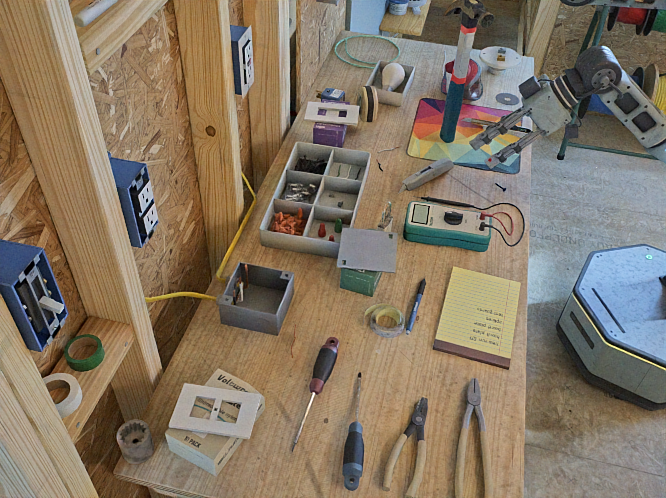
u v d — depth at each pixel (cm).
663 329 190.9
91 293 88.5
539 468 185.9
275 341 107.7
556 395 203.9
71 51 64.3
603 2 160.1
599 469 186.5
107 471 110.4
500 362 105.5
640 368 187.6
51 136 70.1
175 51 105.1
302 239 120.1
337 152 141.4
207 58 106.2
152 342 98.6
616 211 270.6
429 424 97.7
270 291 115.4
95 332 90.2
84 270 85.3
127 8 74.7
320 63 173.1
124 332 90.5
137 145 98.3
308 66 160.1
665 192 281.3
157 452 92.6
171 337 127.7
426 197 135.4
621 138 310.3
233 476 90.5
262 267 112.5
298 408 98.7
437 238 124.7
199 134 117.5
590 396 204.2
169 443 91.2
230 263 120.3
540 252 250.8
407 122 157.2
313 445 94.4
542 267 244.9
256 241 124.9
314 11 155.5
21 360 65.9
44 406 71.9
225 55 105.8
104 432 106.3
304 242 120.6
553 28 300.1
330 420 97.4
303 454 93.3
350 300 114.9
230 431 89.5
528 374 209.2
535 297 233.6
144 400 105.8
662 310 196.3
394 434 96.2
